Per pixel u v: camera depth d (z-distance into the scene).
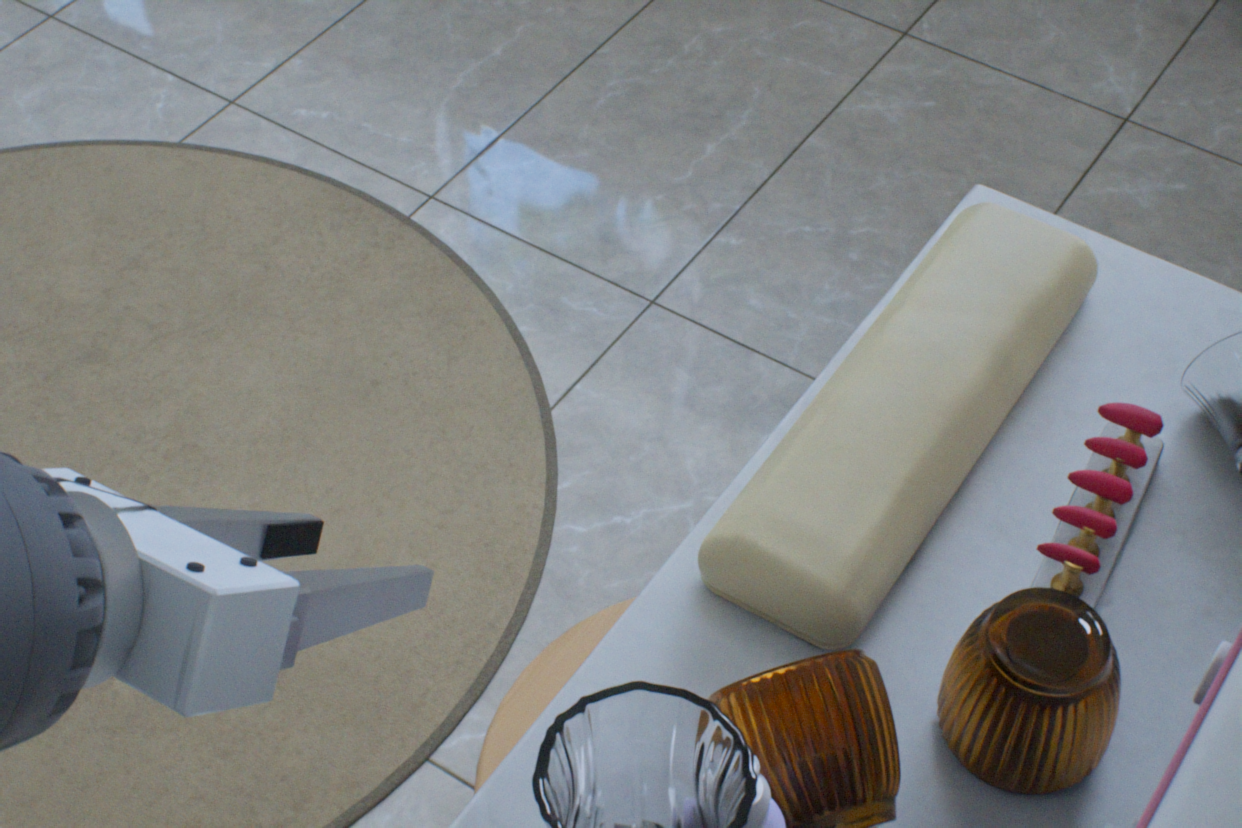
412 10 2.398
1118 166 2.215
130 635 0.610
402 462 1.871
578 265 2.079
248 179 2.159
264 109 2.255
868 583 0.826
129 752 1.636
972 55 2.358
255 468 1.861
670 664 0.828
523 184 2.171
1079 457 0.916
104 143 2.197
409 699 1.680
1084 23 2.409
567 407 1.933
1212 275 2.090
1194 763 0.545
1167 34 2.397
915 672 0.828
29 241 2.080
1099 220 2.149
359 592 0.689
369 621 0.702
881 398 0.882
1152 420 0.886
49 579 0.558
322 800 1.608
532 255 2.089
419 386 1.942
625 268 2.077
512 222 2.125
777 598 0.824
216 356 1.965
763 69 2.329
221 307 2.015
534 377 1.954
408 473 1.861
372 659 1.708
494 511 1.830
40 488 0.577
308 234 2.098
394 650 1.716
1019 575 0.866
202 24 2.368
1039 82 2.323
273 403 1.922
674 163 2.202
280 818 1.595
